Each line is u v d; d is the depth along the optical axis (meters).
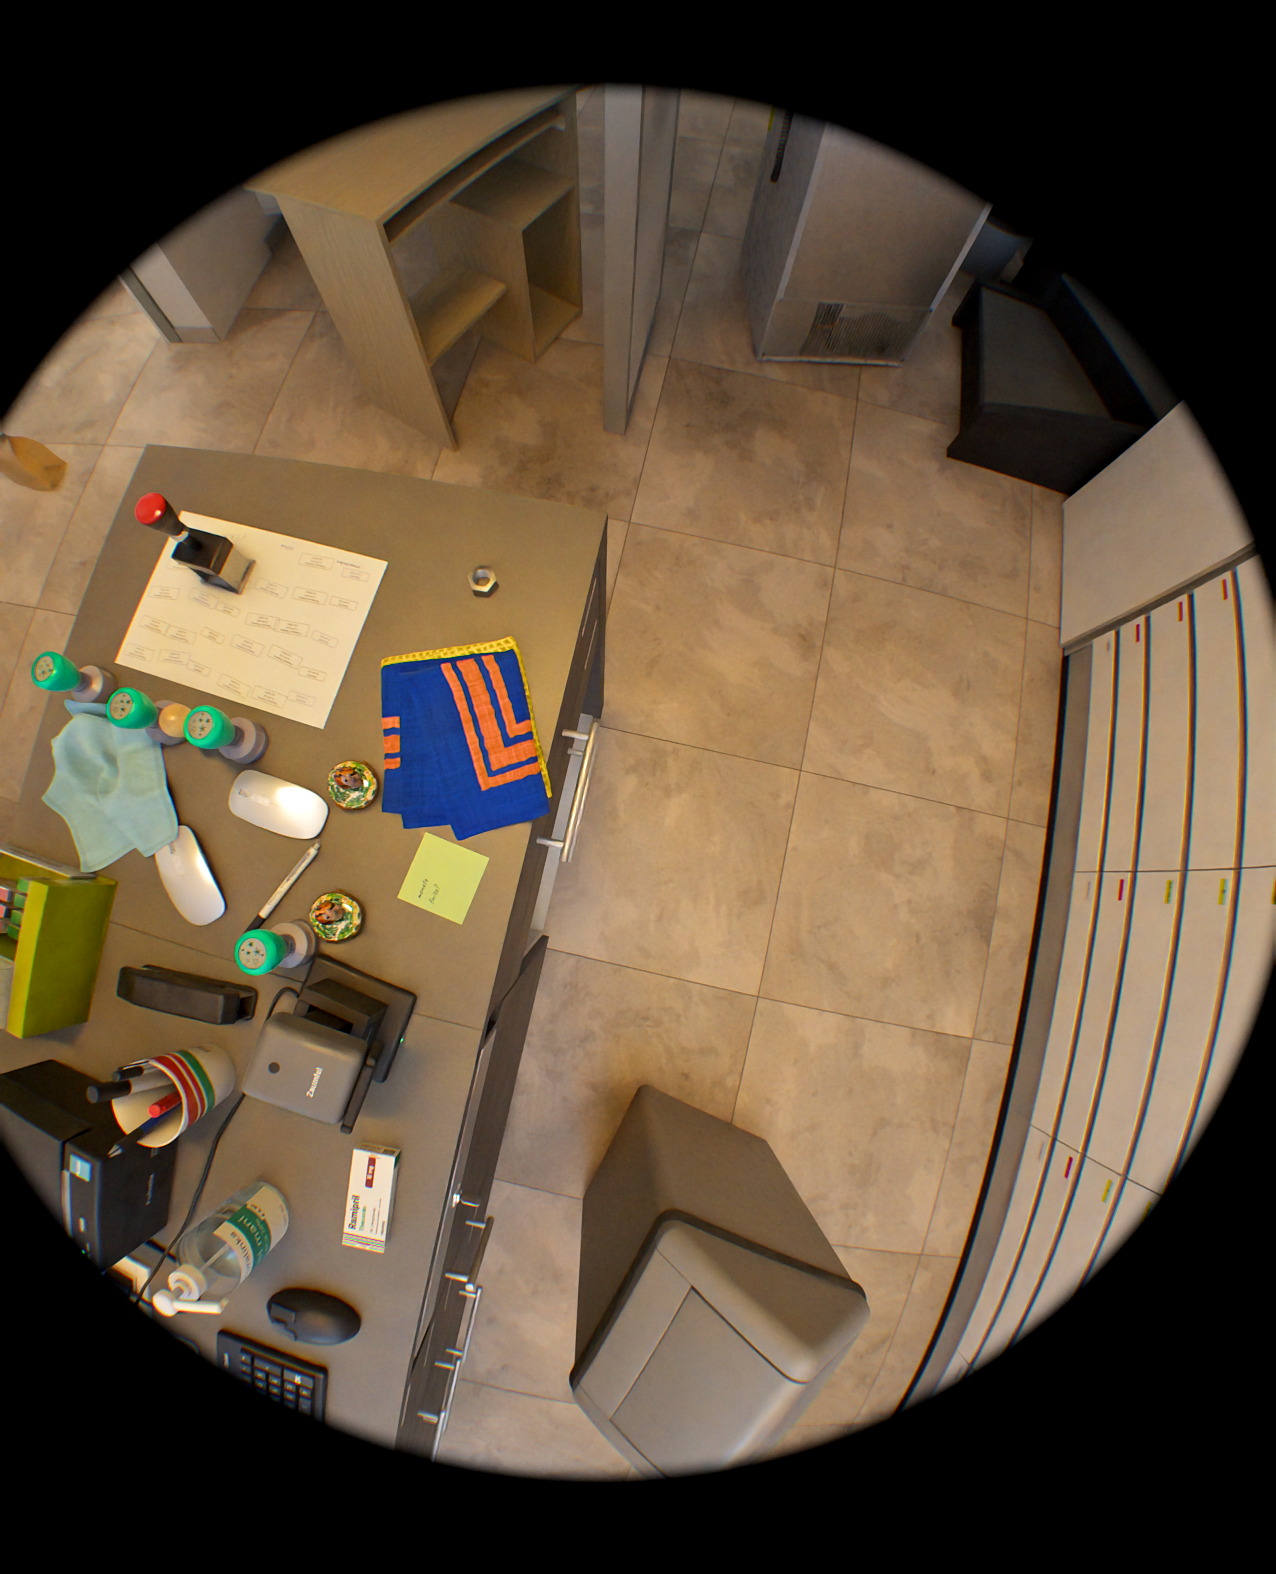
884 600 1.668
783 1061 1.501
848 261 1.395
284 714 0.670
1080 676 1.552
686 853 1.574
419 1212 0.599
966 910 1.550
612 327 1.356
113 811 0.620
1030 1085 1.393
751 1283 0.773
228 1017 0.590
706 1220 0.910
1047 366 1.578
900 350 1.694
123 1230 0.505
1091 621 1.510
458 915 0.641
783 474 1.723
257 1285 0.585
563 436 1.742
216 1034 0.624
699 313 1.807
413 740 0.651
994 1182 1.405
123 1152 0.508
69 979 0.590
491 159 1.124
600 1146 1.474
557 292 1.764
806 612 1.663
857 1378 1.372
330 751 0.667
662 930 1.547
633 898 1.558
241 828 0.656
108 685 0.663
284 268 1.855
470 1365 1.389
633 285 1.239
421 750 0.649
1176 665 1.187
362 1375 0.570
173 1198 0.598
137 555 0.703
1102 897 1.296
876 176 1.130
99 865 0.646
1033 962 1.505
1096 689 1.452
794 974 1.530
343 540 0.702
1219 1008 0.913
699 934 1.545
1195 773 1.092
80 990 0.608
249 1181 0.602
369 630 0.686
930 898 1.555
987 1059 1.495
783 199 1.355
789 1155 1.467
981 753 1.607
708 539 1.694
